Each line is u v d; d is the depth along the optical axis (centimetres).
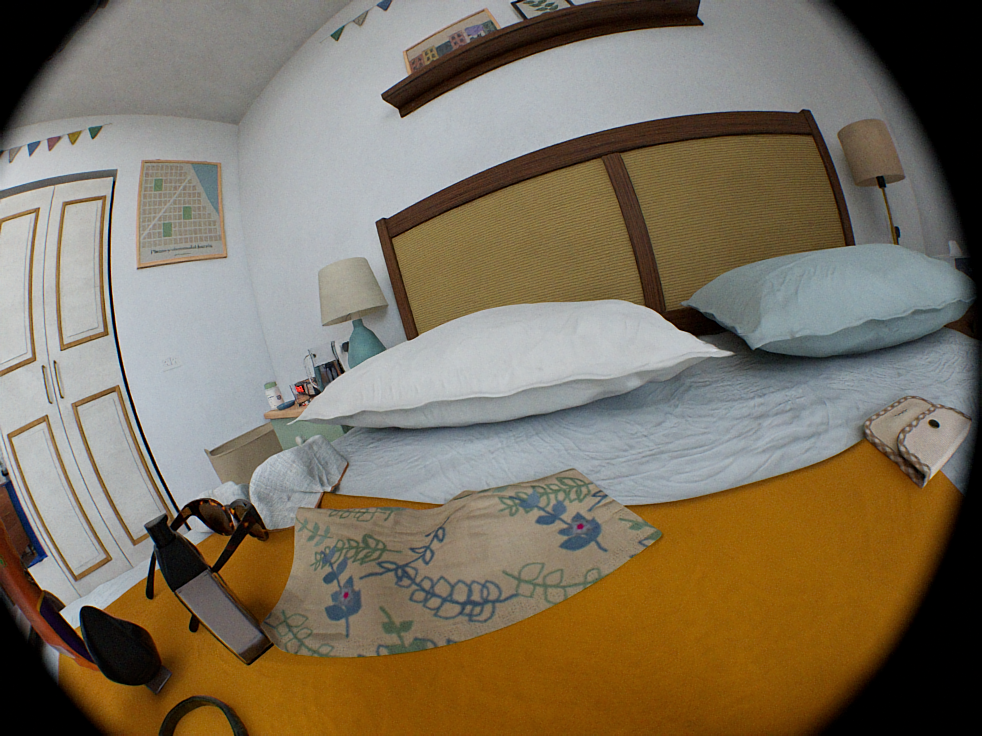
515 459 29.8
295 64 87.7
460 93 67.1
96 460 52.4
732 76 30.0
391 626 12.1
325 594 14.7
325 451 37.7
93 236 52.0
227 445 113.3
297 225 111.4
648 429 26.6
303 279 117.6
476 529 18.1
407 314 90.0
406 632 11.7
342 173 93.7
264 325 143.5
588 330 28.3
